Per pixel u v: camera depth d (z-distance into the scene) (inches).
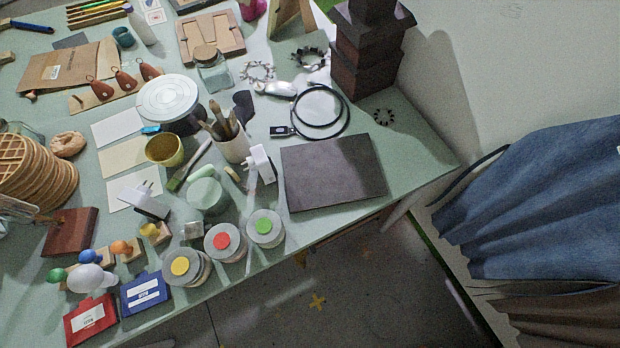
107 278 23.03
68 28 42.51
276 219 24.30
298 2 40.23
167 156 30.43
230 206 28.04
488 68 23.25
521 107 22.09
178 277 22.24
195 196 25.58
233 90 34.86
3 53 39.67
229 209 27.90
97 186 29.14
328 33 39.43
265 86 35.11
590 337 23.25
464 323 53.37
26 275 25.26
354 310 54.52
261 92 34.34
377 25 25.63
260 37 41.78
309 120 32.71
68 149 29.94
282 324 53.54
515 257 27.56
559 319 26.12
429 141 31.28
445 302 55.02
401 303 55.00
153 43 41.10
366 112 33.16
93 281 21.26
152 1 45.78
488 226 28.79
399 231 61.38
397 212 46.56
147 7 45.09
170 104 28.70
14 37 42.22
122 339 22.98
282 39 41.55
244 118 32.68
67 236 25.80
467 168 29.77
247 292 56.11
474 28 22.84
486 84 24.10
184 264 22.55
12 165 23.71
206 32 41.00
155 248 26.25
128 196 23.71
